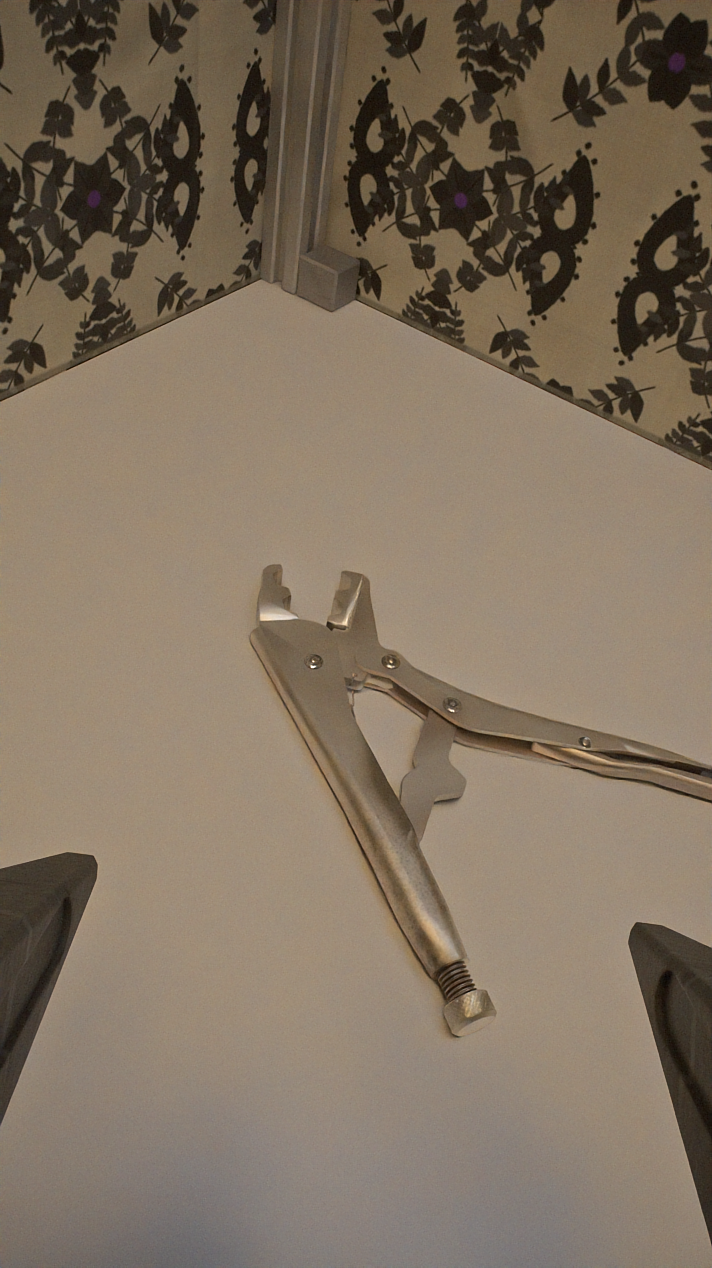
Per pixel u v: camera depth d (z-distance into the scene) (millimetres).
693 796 341
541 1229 237
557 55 428
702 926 304
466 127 473
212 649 359
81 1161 233
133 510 409
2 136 378
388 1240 231
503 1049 267
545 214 474
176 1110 244
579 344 503
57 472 420
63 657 345
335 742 319
